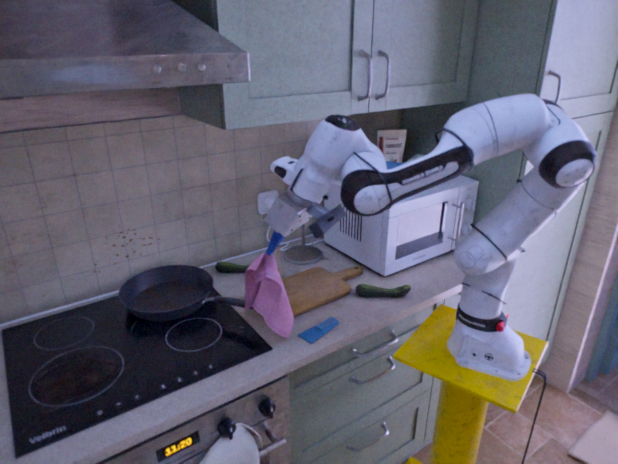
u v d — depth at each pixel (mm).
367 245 1540
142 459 956
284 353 1163
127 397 1011
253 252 1701
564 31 1398
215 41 916
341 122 867
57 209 1258
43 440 901
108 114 1263
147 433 943
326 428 1396
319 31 1200
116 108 1270
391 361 1437
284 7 1120
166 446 981
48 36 764
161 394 1020
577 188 956
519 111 827
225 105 1107
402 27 1361
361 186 829
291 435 1293
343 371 1336
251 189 1607
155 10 906
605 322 2190
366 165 860
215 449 1041
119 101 1268
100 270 1386
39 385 1044
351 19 1246
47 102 1167
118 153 1304
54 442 902
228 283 1491
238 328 1252
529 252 1762
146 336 1218
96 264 1372
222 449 1045
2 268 1225
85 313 1318
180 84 872
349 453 1522
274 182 1655
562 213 1821
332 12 1203
